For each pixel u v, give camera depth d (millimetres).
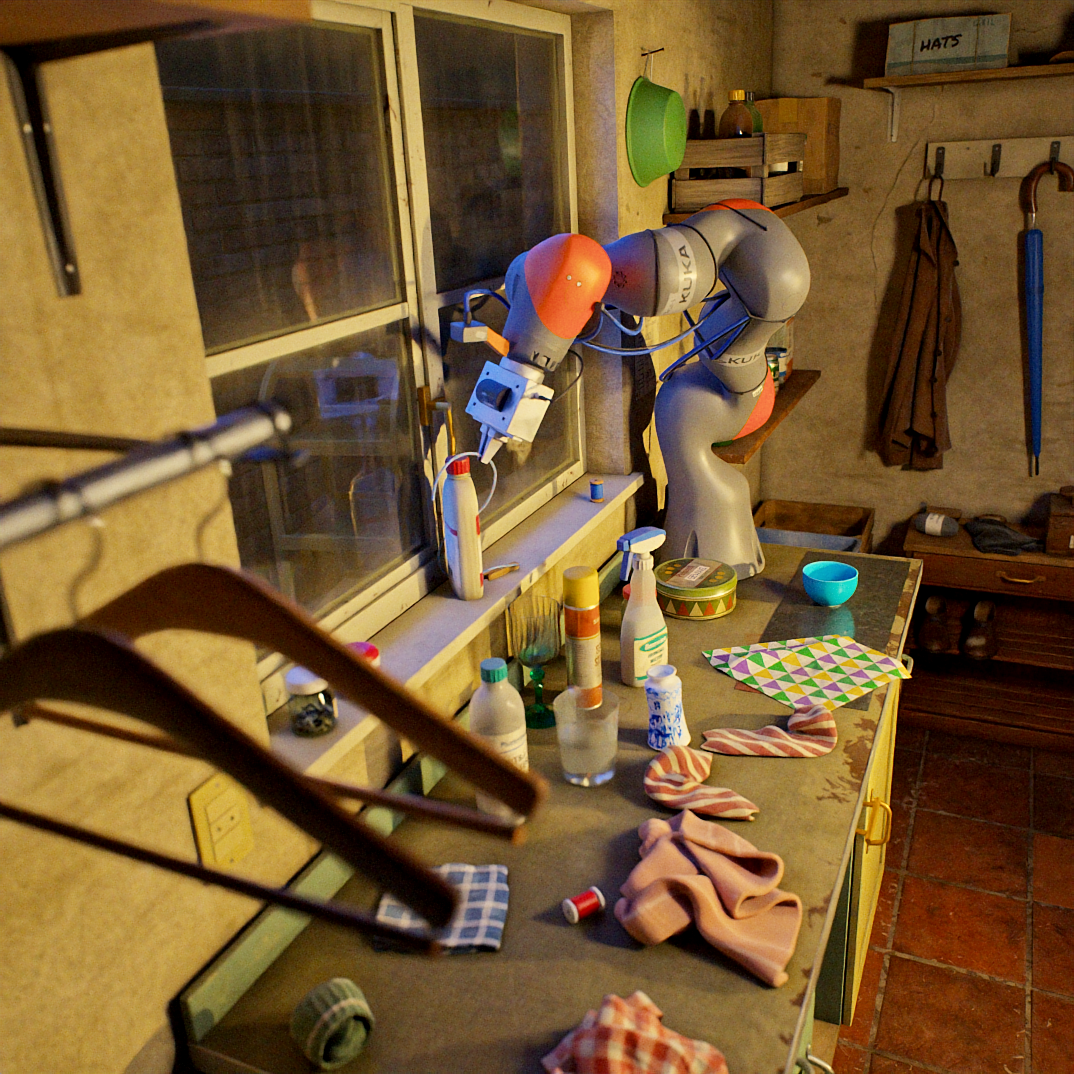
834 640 1834
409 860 484
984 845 2671
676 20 2179
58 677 546
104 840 588
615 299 1638
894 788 2925
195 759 674
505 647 1722
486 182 4788
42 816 613
